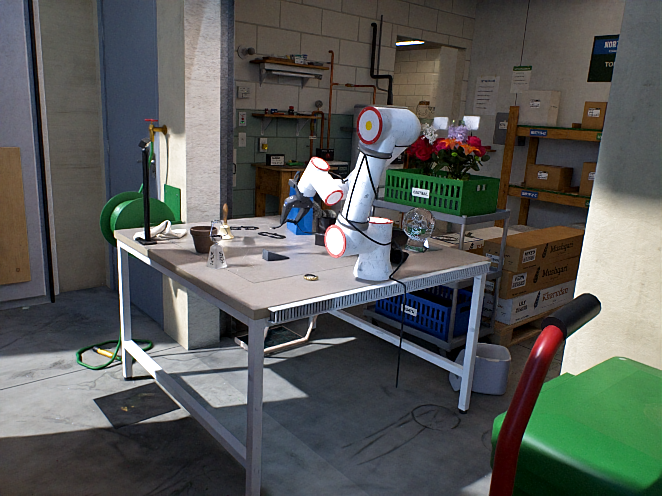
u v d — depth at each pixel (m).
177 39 2.740
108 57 3.557
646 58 1.127
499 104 6.033
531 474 0.868
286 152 4.898
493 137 5.965
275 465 2.133
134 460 2.118
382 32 5.306
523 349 3.356
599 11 5.117
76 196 3.832
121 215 2.730
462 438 2.382
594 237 1.253
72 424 2.330
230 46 2.894
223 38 2.885
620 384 1.024
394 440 2.340
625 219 1.196
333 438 2.331
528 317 3.485
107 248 3.989
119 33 3.363
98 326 3.356
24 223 1.992
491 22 5.991
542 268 3.474
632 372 1.078
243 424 2.398
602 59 5.137
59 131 3.670
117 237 2.522
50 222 2.103
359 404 2.616
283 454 2.204
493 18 5.966
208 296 1.883
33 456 2.109
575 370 1.326
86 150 3.807
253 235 2.593
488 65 6.081
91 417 2.389
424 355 2.721
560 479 0.824
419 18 5.585
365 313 3.417
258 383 1.722
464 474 2.141
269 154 4.543
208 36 2.757
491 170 6.210
